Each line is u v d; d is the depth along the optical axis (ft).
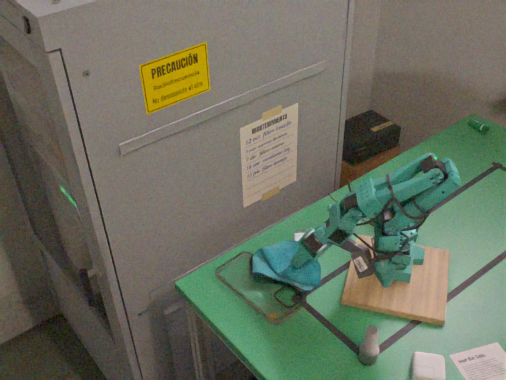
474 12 6.217
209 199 3.925
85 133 3.081
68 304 5.594
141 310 4.059
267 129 3.933
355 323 3.217
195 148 3.617
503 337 3.116
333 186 4.761
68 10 2.700
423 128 7.460
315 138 4.304
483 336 3.125
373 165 7.622
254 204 4.247
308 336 3.160
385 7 7.145
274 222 4.507
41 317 6.316
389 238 3.130
